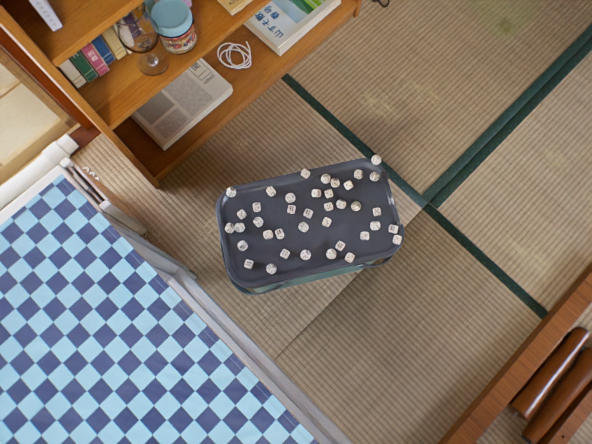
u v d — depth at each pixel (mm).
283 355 1241
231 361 529
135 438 507
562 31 1509
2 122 1199
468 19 1514
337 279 1294
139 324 537
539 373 1208
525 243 1329
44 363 525
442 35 1497
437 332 1263
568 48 1493
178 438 508
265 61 1382
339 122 1413
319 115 1418
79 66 934
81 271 551
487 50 1486
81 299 543
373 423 1203
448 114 1427
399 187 1364
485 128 1417
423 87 1449
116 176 1358
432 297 1286
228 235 970
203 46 1016
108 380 521
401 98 1438
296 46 1397
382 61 1469
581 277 1288
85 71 956
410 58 1474
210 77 1332
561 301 1269
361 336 1257
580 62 1481
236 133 1398
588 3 1538
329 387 1223
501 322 1273
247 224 978
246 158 1379
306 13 1377
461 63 1472
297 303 1275
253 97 1402
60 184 578
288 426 513
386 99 1436
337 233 977
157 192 1348
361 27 1499
